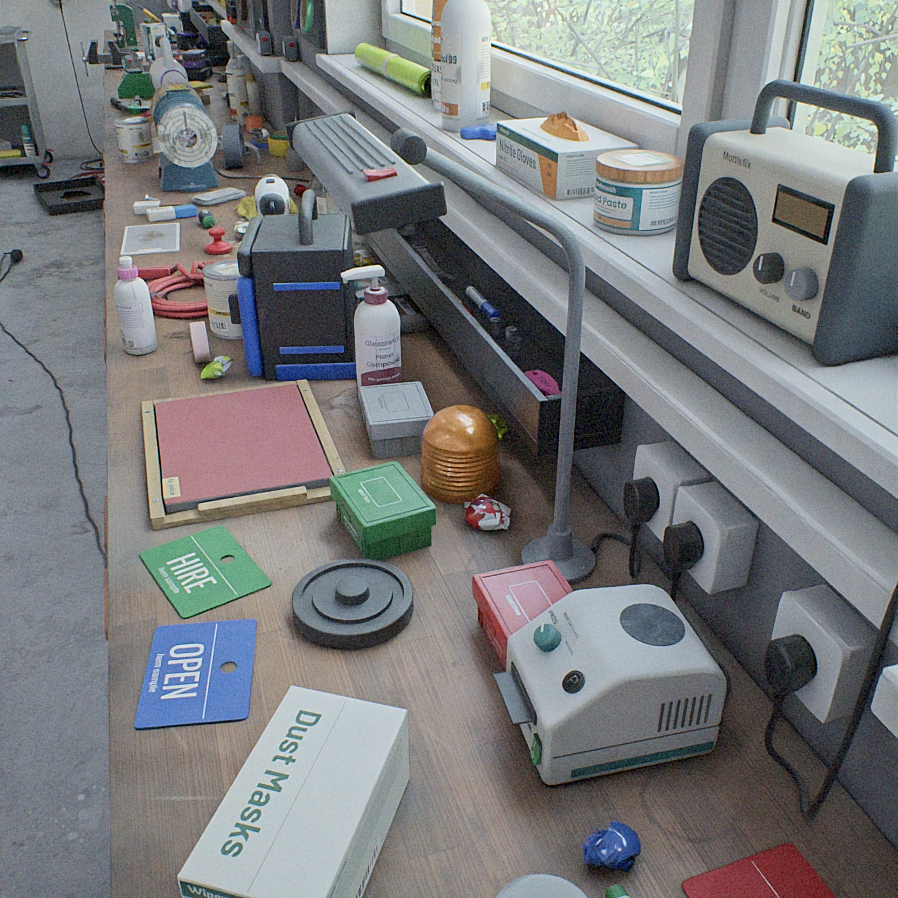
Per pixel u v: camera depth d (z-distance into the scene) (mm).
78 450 3268
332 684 962
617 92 1410
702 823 815
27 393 3651
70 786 2023
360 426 1437
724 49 1105
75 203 5770
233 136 2767
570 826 813
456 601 1076
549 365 1338
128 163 2902
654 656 821
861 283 780
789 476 806
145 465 1339
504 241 1369
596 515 1226
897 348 833
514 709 849
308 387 1511
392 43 2500
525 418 1169
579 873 774
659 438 1085
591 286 1196
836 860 784
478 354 1311
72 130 6919
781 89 871
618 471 1204
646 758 853
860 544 721
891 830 799
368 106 2190
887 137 769
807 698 809
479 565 1134
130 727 913
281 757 771
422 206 711
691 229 970
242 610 1063
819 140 894
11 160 6343
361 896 752
